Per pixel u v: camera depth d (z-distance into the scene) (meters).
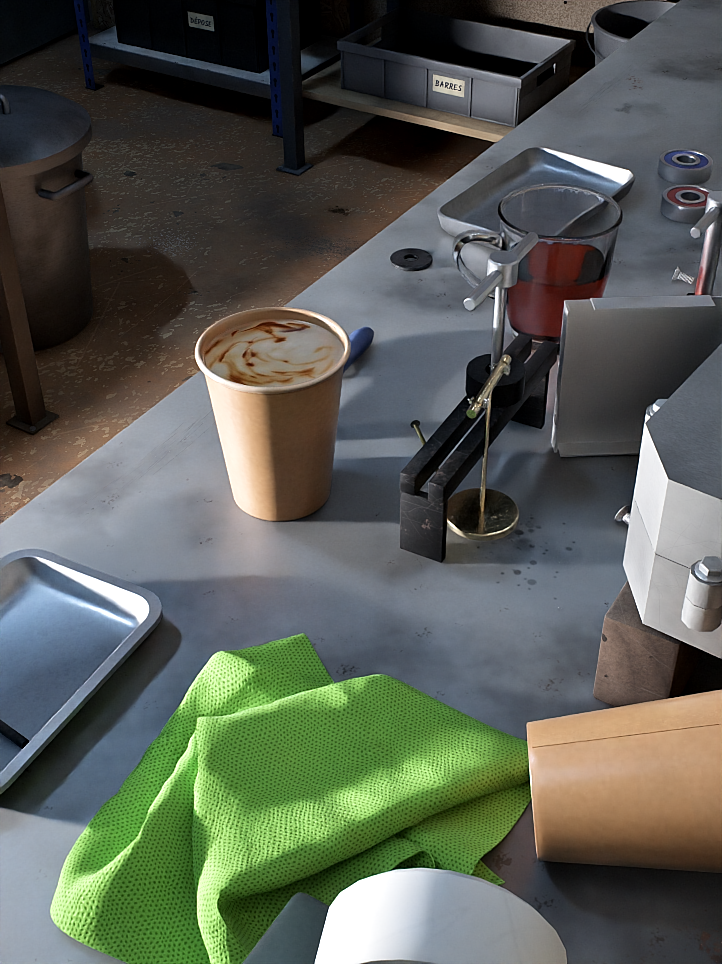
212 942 0.535
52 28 4.013
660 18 1.494
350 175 3.263
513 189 1.133
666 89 1.322
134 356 2.597
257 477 0.755
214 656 0.658
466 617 0.712
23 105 2.447
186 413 0.870
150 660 0.688
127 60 3.604
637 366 0.806
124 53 3.596
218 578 0.739
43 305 2.551
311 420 0.731
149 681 0.676
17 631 0.701
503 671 0.680
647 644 0.622
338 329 0.752
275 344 0.752
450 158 3.339
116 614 0.709
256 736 0.615
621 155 1.195
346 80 3.173
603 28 2.915
